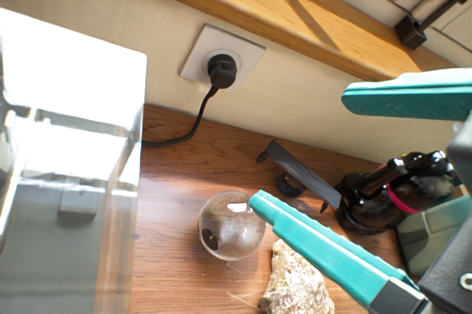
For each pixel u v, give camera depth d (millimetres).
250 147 496
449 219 490
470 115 72
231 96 464
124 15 337
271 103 487
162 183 390
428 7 455
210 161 444
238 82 429
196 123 449
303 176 448
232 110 493
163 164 404
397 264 535
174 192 392
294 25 339
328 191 459
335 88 471
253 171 475
